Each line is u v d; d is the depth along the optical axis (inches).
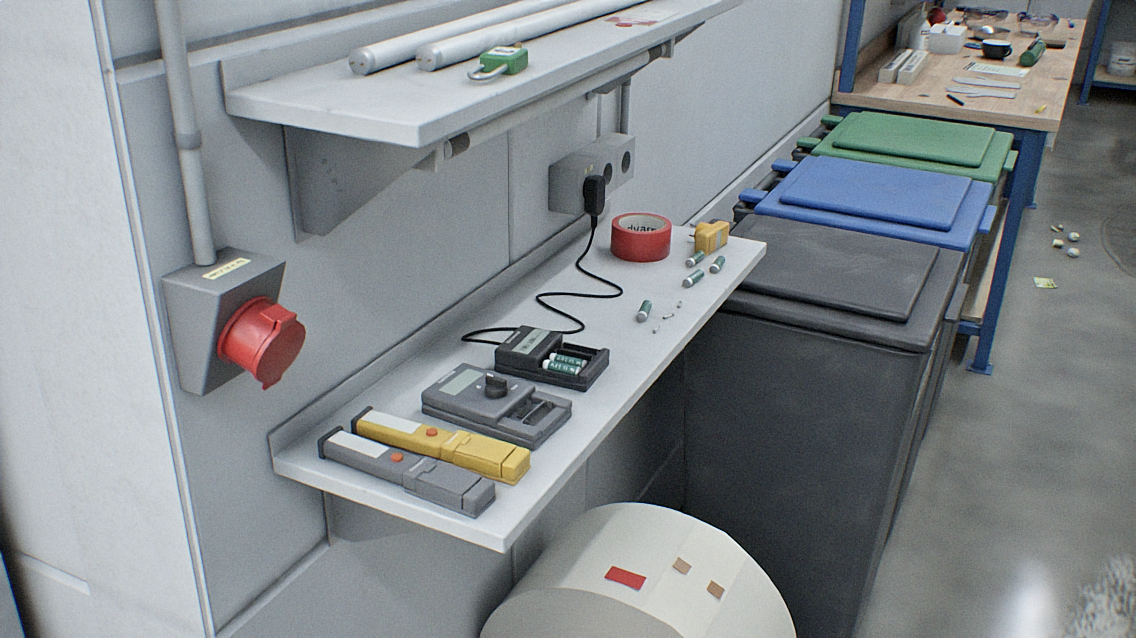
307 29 41.27
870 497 77.49
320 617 51.09
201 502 41.41
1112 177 216.74
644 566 63.99
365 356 49.72
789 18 106.43
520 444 45.50
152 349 37.71
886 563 102.22
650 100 76.19
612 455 85.73
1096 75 274.39
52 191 36.74
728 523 84.92
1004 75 142.63
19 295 40.24
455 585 64.11
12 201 38.05
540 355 50.79
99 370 39.76
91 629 48.34
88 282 37.88
